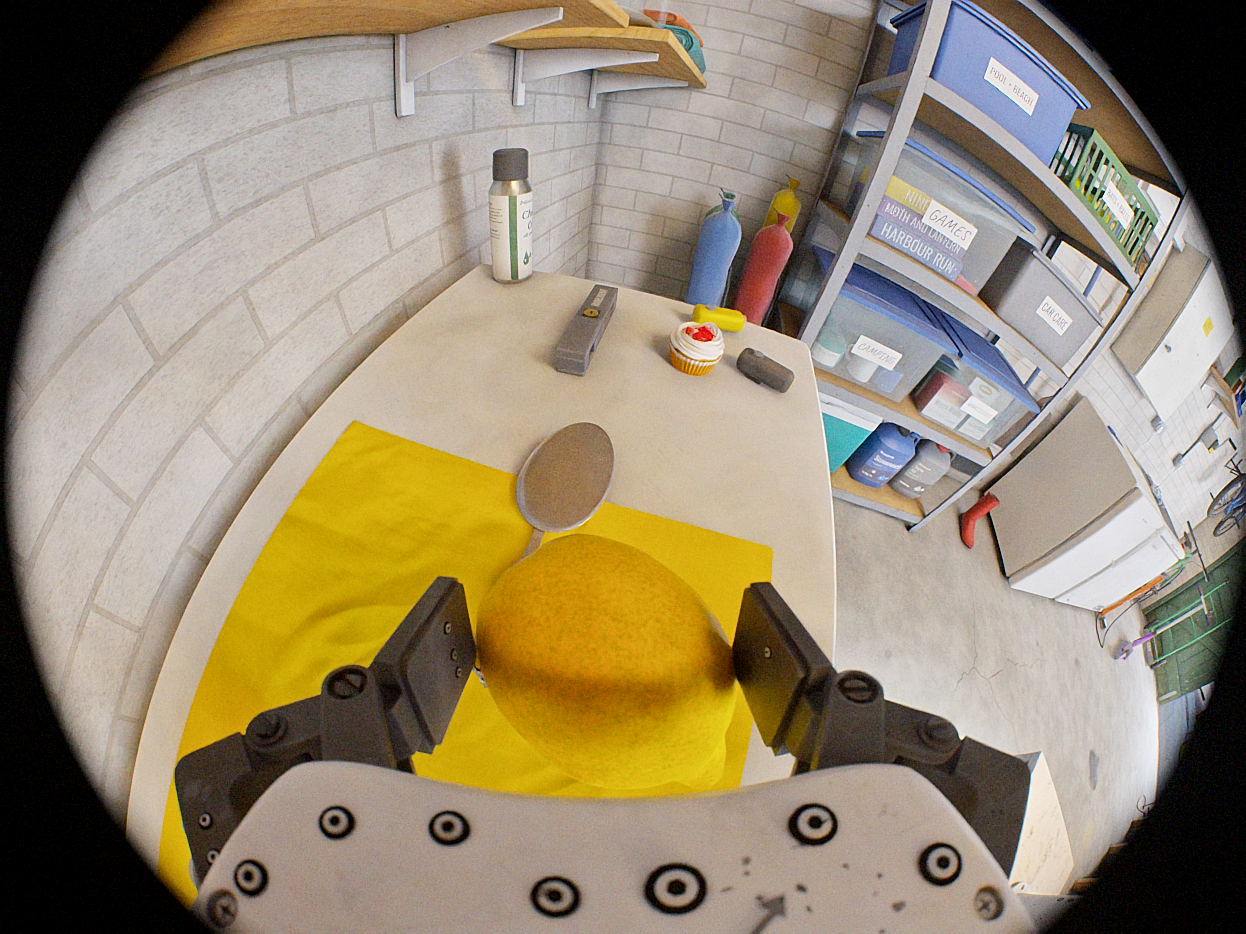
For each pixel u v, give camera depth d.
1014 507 1.190
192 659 0.144
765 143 0.783
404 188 0.360
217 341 0.197
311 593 0.219
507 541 0.279
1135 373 0.488
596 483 0.313
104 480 0.093
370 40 0.158
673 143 0.857
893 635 0.986
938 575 1.147
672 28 0.378
